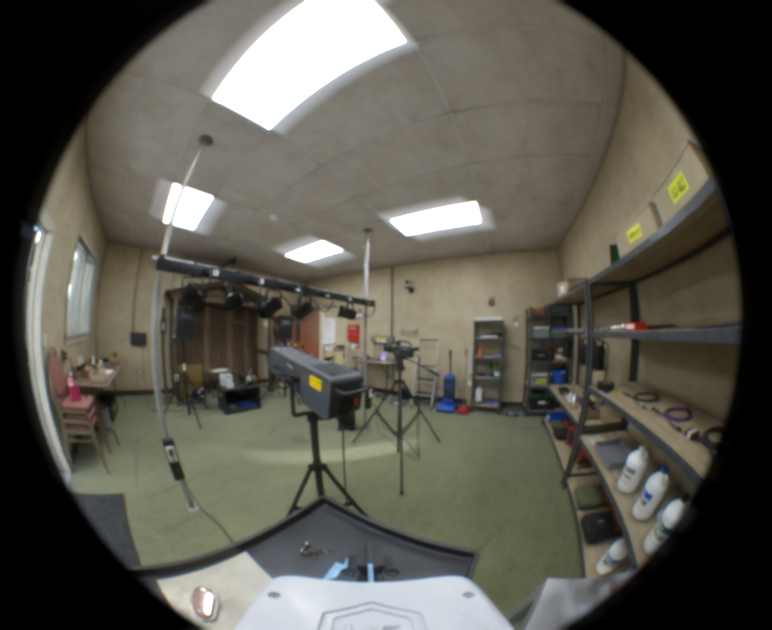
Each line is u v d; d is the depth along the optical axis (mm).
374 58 618
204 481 1099
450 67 639
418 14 293
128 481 498
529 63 425
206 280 3676
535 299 3223
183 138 810
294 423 2791
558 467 1342
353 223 2788
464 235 3043
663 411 340
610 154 735
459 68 633
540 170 1370
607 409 1191
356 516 441
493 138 1169
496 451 1964
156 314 849
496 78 633
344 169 1689
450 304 4053
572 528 573
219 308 3916
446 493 1400
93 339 1263
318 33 398
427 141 1326
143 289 2391
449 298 4070
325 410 838
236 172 1466
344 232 3073
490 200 2051
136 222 1540
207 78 426
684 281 326
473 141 1252
